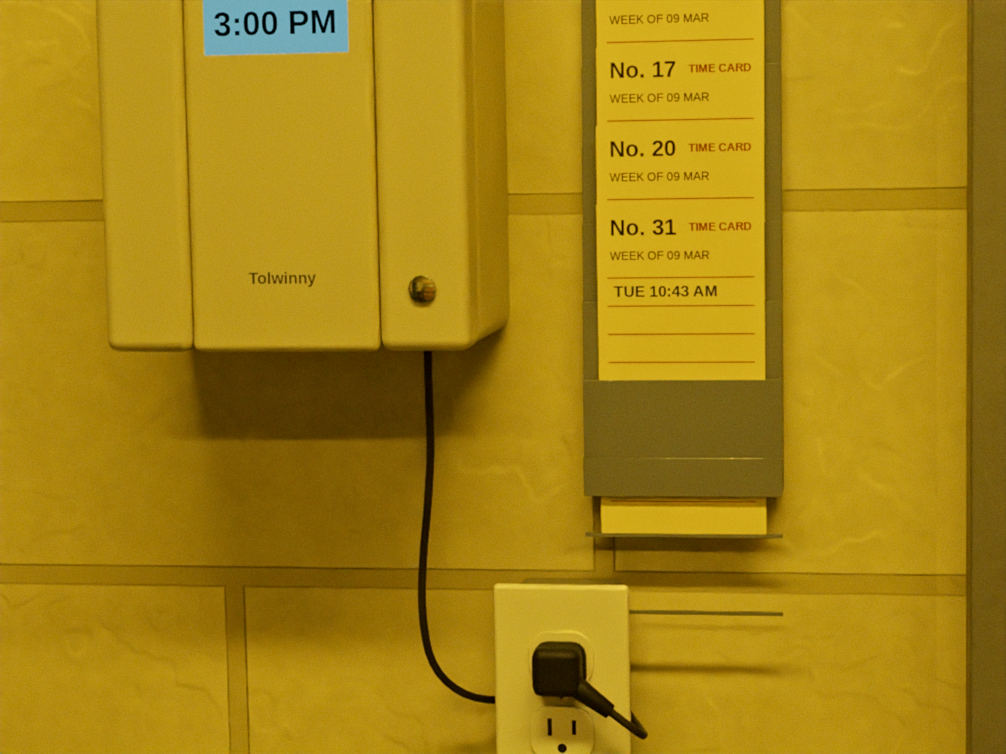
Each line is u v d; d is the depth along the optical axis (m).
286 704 1.273
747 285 1.184
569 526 1.237
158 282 1.124
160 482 1.271
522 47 1.214
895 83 1.185
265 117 1.107
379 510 1.253
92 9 1.249
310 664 1.268
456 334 1.103
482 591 1.248
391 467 1.249
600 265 1.195
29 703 1.297
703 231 1.185
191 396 1.263
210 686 1.279
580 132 1.214
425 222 1.100
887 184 1.191
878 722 1.222
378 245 1.110
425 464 1.246
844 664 1.221
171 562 1.275
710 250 1.185
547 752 1.198
